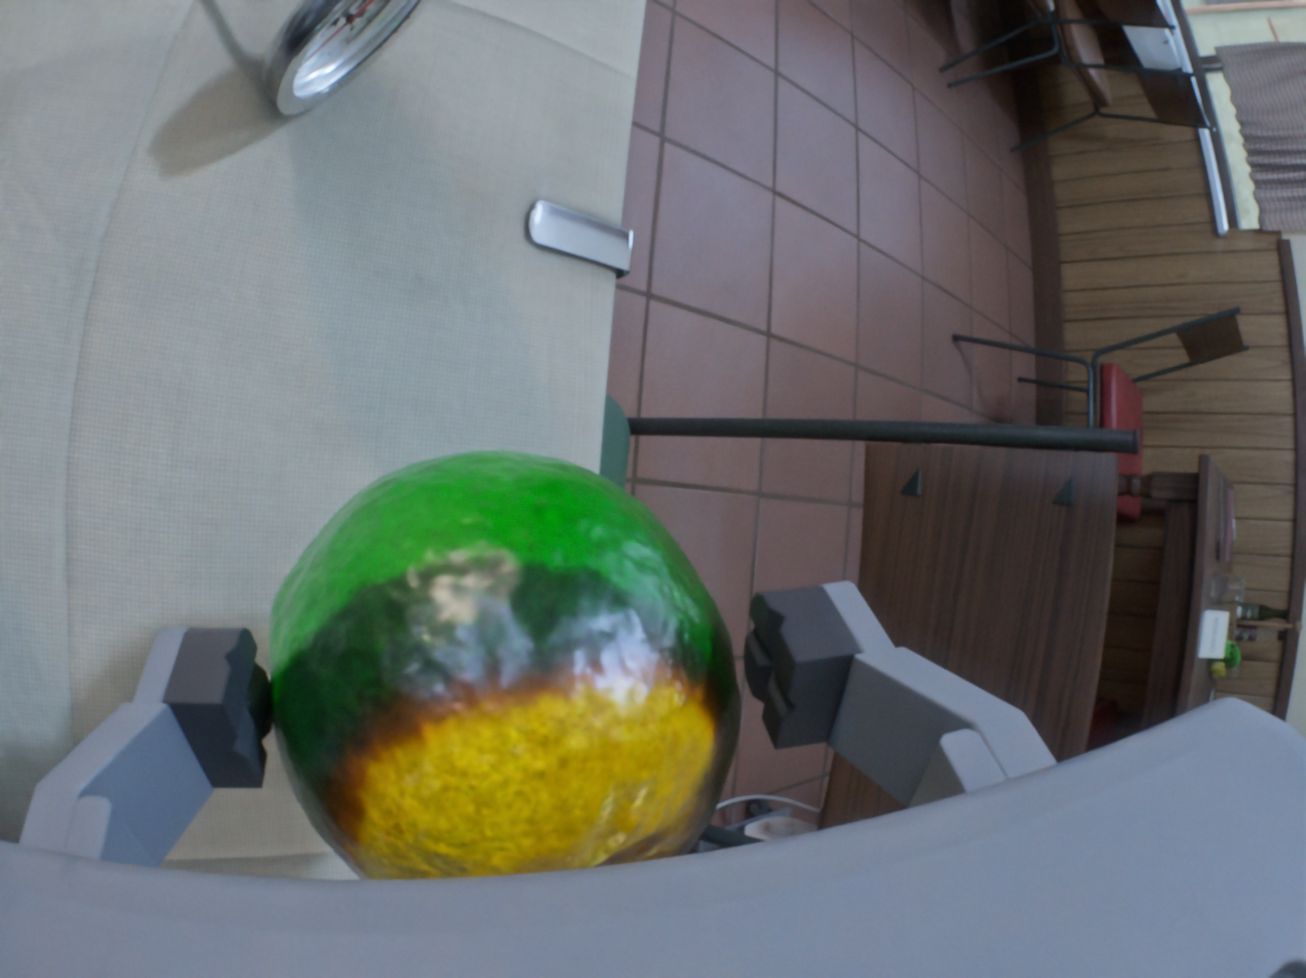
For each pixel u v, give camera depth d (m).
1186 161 1.945
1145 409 2.113
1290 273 1.671
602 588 0.097
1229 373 1.880
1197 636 1.279
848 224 1.622
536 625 0.090
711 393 1.341
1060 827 0.063
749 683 0.116
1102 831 0.062
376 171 0.183
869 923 0.055
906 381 1.790
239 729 0.089
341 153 0.176
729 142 1.359
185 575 0.155
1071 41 1.738
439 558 0.093
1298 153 1.567
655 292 1.247
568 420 0.231
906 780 0.097
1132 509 1.806
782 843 0.064
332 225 0.177
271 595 0.171
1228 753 0.068
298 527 0.176
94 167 0.129
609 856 0.094
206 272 0.155
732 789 1.418
